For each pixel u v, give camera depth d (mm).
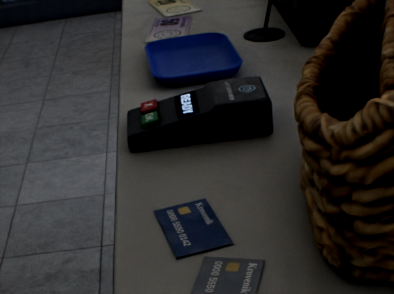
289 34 1127
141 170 789
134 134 818
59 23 4598
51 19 4677
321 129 541
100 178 2709
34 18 4665
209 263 624
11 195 2674
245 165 772
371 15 780
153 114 832
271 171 754
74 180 2719
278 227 663
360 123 503
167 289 602
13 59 4073
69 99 3429
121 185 765
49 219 2493
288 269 607
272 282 594
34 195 2654
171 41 1110
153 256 646
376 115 491
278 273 603
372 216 541
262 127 819
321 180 565
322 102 713
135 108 879
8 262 2291
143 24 1258
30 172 2818
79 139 3027
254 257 627
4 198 2660
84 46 4110
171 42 1111
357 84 800
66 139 3042
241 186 735
